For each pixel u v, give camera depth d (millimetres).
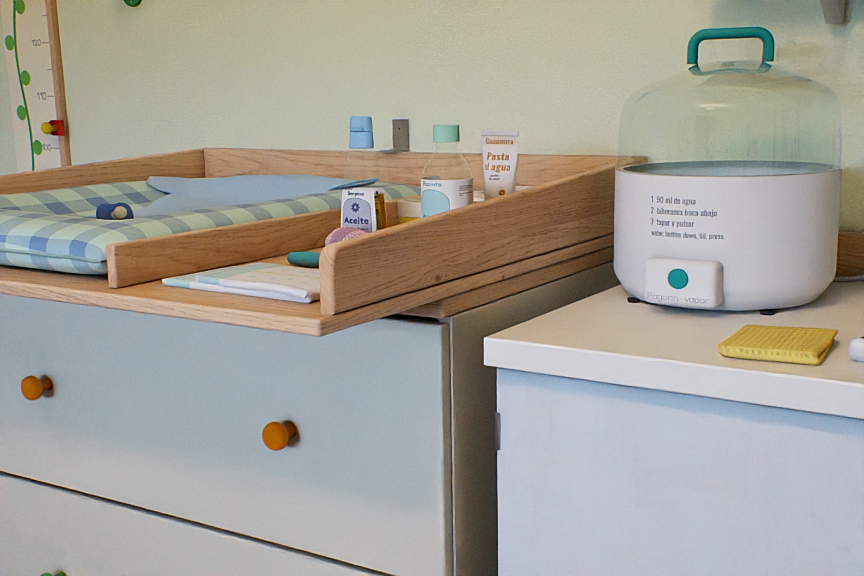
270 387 1234
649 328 1117
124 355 1359
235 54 1878
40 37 2126
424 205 1215
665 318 1163
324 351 1181
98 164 1730
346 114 1772
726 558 1013
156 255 1116
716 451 1000
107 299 1056
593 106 1536
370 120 1256
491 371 1185
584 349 1033
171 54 1960
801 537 971
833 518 953
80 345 1401
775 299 1165
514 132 1297
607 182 1384
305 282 1019
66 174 1680
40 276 1160
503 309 1195
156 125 2010
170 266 1134
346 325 949
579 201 1320
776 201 1136
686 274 1148
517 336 1091
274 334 1217
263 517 1275
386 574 1199
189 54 1936
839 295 1270
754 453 981
